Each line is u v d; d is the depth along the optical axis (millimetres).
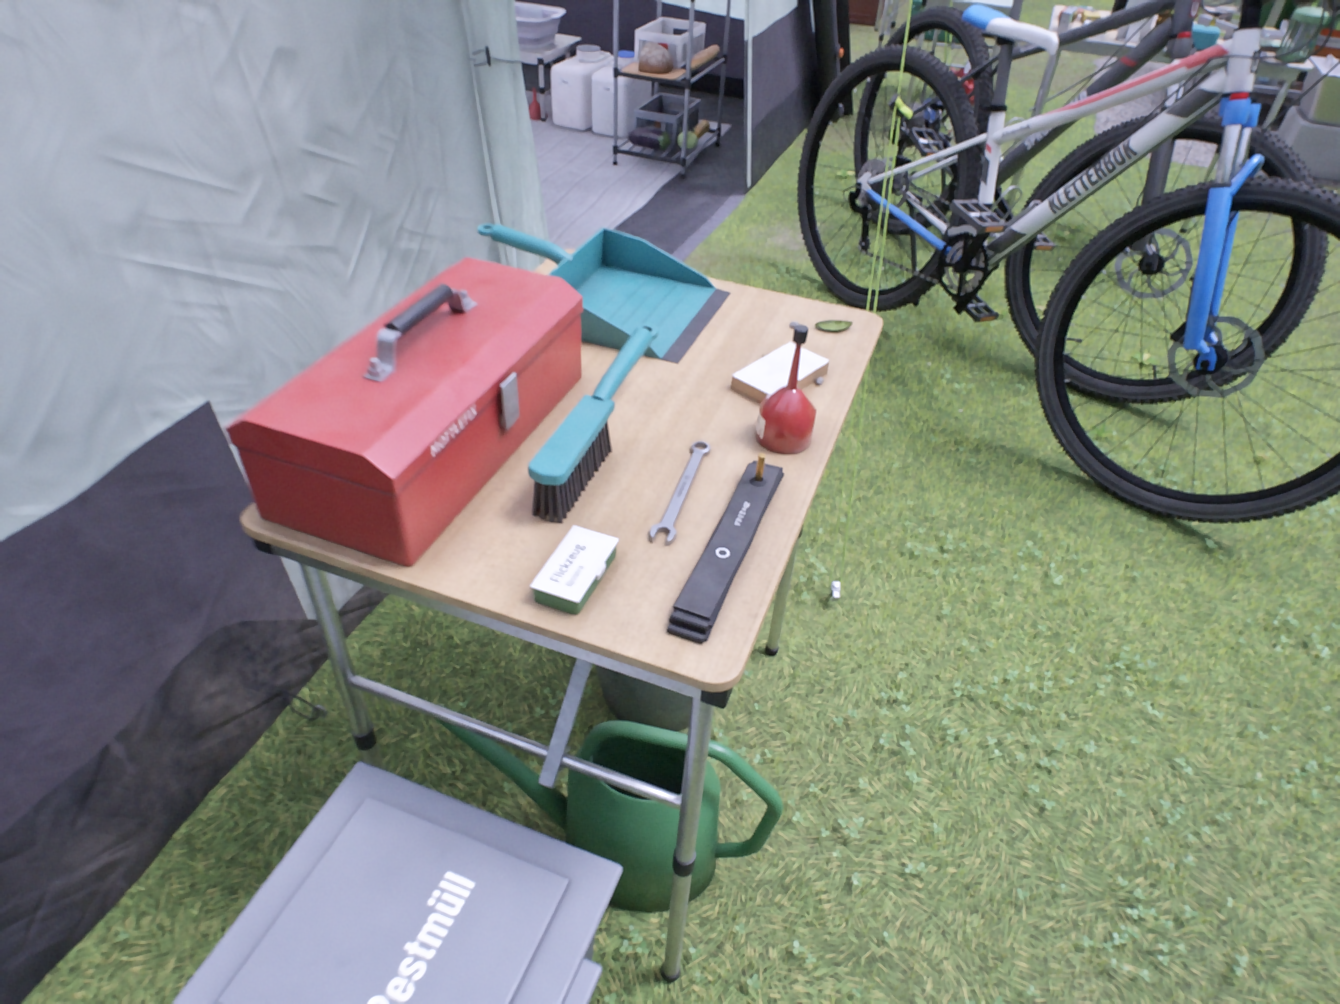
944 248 2307
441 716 962
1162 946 1217
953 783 1416
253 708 1400
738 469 903
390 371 786
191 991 758
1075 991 1185
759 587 772
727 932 1222
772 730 1488
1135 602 1769
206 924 1195
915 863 1315
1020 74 5180
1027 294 2405
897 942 1223
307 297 1340
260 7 1170
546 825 1333
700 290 1212
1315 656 1683
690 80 3296
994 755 1471
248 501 1314
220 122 1139
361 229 1432
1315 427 2321
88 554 1072
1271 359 2601
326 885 827
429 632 1617
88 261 1011
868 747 1471
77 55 957
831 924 1238
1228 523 1986
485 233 1161
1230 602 1787
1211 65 1706
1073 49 2709
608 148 3768
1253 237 3351
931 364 2476
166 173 1089
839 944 1217
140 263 1075
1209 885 1312
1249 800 1429
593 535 783
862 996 1166
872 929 1236
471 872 844
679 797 897
